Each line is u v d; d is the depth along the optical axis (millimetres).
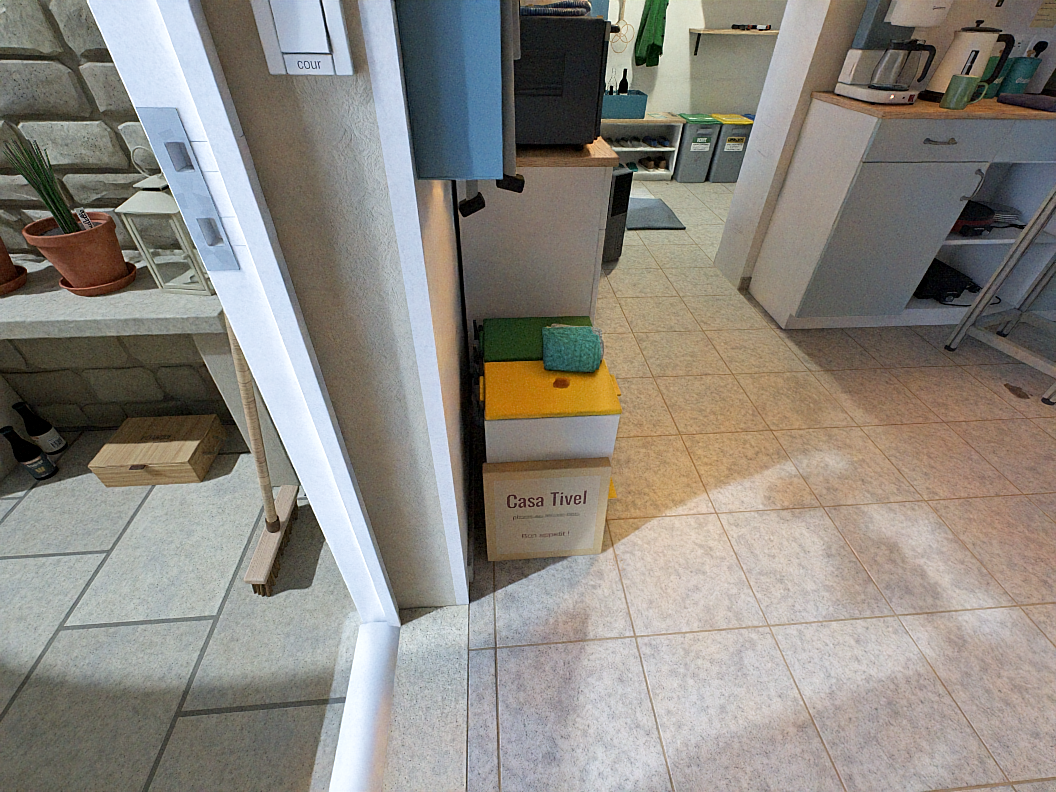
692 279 2629
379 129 518
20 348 1447
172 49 435
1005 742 994
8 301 1087
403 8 476
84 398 1576
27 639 1115
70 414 1608
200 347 1137
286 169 535
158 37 429
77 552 1291
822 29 1838
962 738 998
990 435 1709
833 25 1833
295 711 1013
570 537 1264
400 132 521
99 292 1110
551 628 1157
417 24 484
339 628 1148
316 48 458
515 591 1227
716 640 1142
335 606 1189
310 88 489
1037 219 1762
